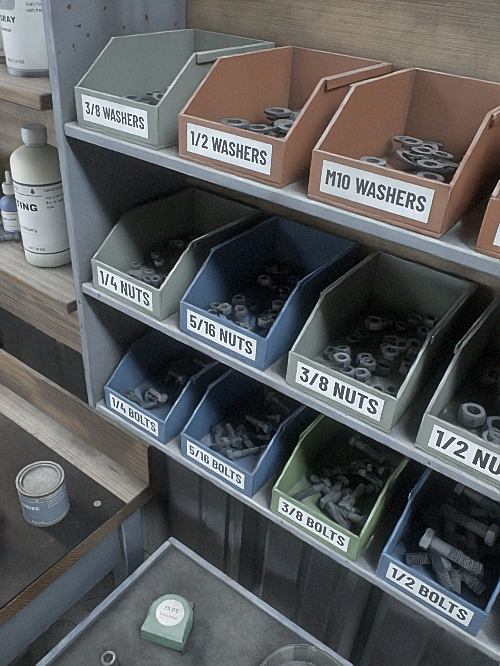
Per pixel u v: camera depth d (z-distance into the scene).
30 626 1.040
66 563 0.991
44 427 1.227
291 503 0.621
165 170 0.721
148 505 1.682
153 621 0.924
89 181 0.632
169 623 0.923
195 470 0.702
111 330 0.752
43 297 0.799
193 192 0.742
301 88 0.593
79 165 0.613
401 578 0.568
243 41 0.610
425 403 0.538
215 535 1.530
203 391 0.748
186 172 0.507
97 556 1.133
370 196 0.415
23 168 0.763
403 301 0.629
